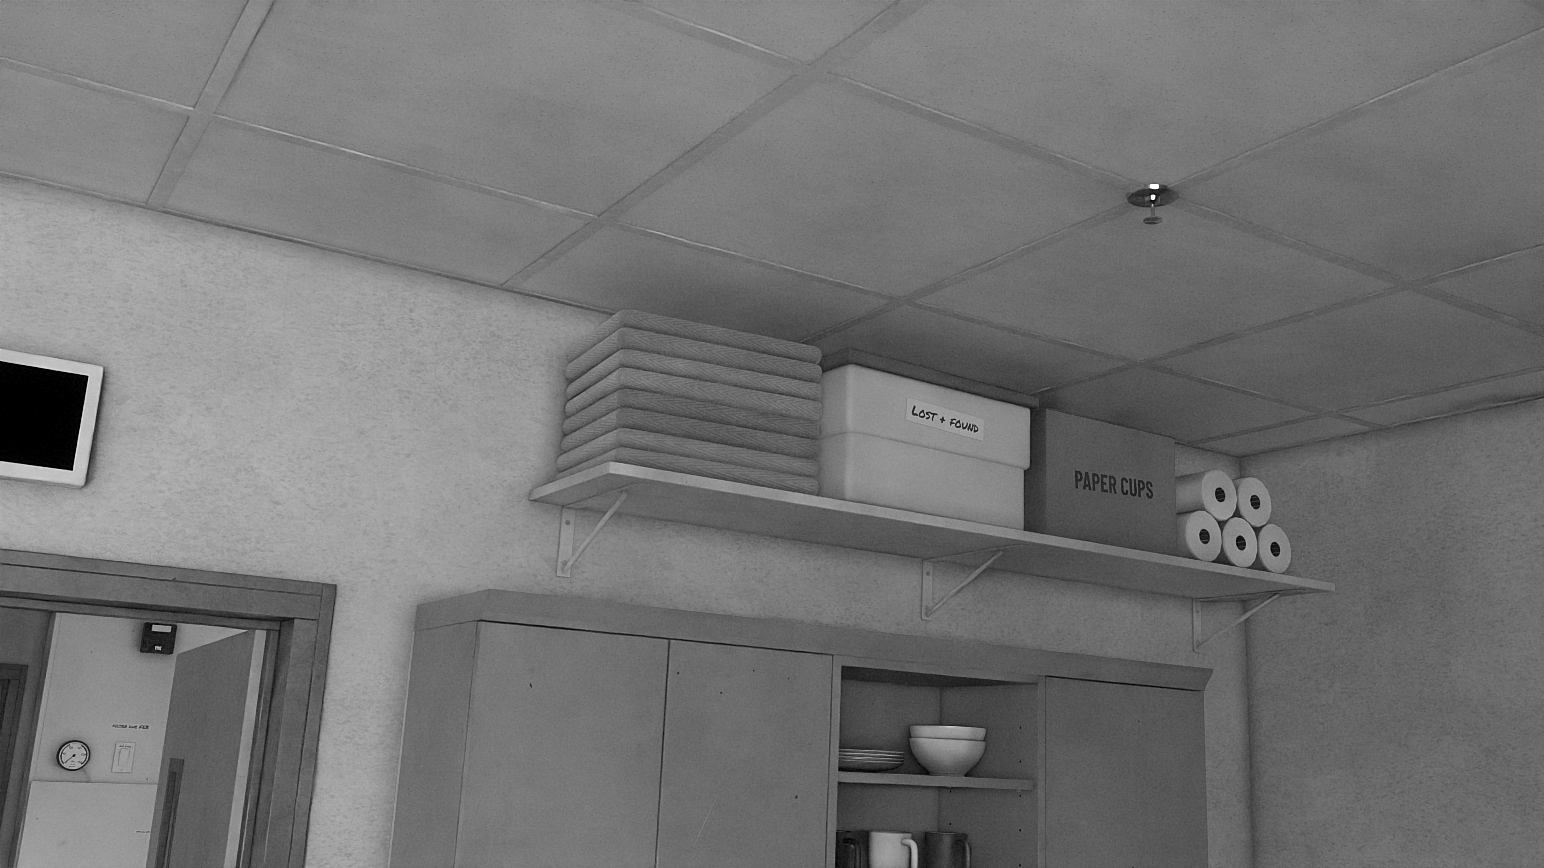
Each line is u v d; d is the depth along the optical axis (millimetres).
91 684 5437
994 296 2494
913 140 1895
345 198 2187
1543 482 2922
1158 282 2386
